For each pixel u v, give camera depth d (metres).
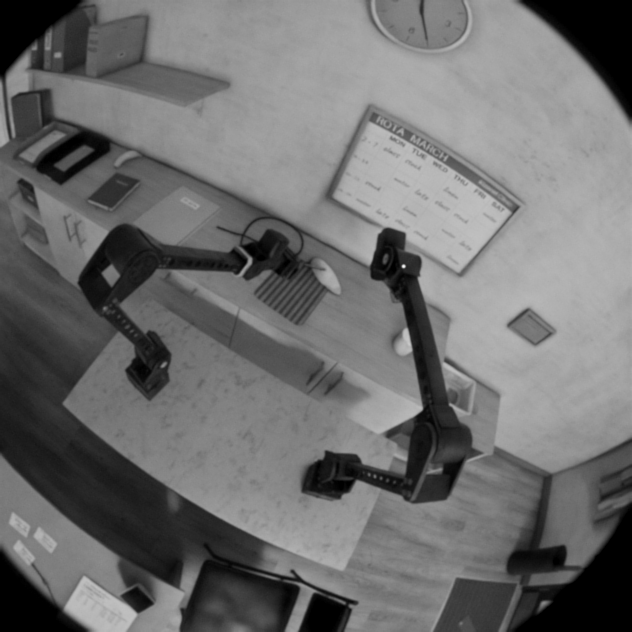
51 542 0.682
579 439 1.690
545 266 1.086
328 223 1.411
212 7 0.819
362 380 1.275
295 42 0.873
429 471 1.951
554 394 1.527
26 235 1.893
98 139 1.399
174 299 1.409
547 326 1.247
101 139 1.392
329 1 0.717
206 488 0.822
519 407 1.733
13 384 1.483
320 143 1.151
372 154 1.098
